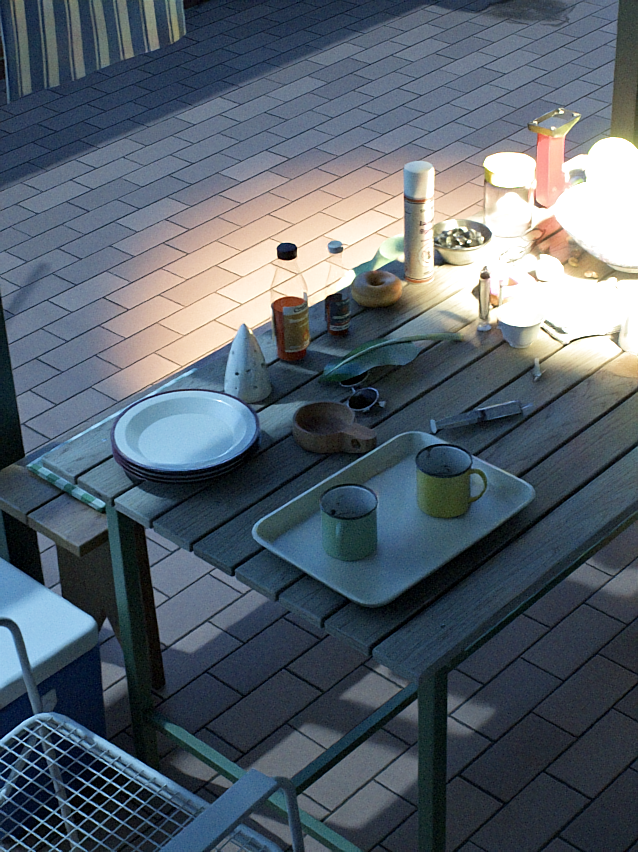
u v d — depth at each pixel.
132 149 5.534
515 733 3.170
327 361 2.925
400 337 2.983
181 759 3.151
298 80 5.979
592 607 3.470
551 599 3.497
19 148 5.582
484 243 3.159
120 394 4.252
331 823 3.000
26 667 2.629
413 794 3.050
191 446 2.670
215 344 4.441
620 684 3.271
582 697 3.245
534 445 2.679
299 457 2.680
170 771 3.126
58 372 4.356
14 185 5.338
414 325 3.017
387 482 2.604
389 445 2.651
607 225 3.234
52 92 5.986
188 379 2.895
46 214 5.150
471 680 3.299
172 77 6.057
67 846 2.982
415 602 2.363
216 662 3.377
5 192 5.297
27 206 5.204
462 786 3.062
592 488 2.574
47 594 3.017
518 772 3.085
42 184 5.335
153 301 4.655
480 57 6.088
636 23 4.429
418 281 3.139
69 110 5.839
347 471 2.596
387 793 3.055
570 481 2.592
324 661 3.366
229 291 4.684
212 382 2.883
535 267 3.131
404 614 2.342
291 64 6.112
